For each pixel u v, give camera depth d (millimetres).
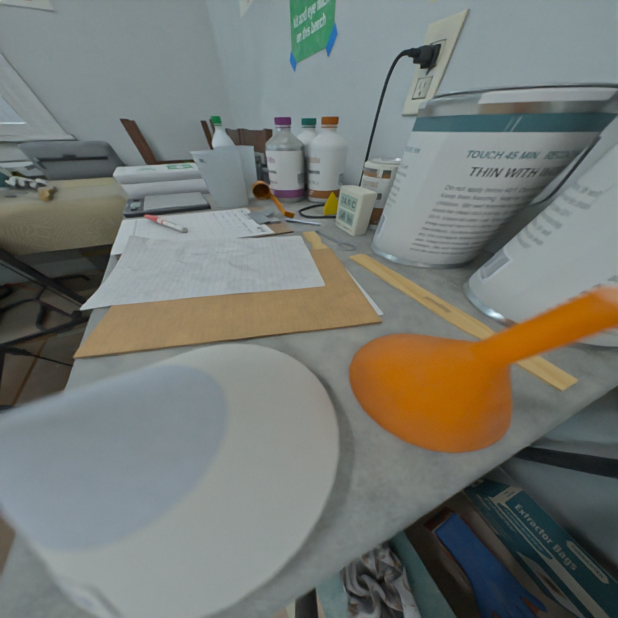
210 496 60
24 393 884
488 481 585
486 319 215
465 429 114
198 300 231
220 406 72
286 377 118
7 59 831
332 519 106
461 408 109
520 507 477
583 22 212
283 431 87
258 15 635
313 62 532
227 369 94
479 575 474
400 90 387
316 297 235
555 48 232
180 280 264
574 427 383
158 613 68
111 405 50
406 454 127
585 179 145
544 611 439
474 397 105
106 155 969
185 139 1215
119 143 1133
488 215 217
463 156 181
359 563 402
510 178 184
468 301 237
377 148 482
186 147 1246
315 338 197
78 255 1530
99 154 957
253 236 376
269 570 80
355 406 149
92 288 1110
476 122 163
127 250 314
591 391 156
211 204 543
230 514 65
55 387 904
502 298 199
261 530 73
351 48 431
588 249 139
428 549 552
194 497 57
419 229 249
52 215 722
